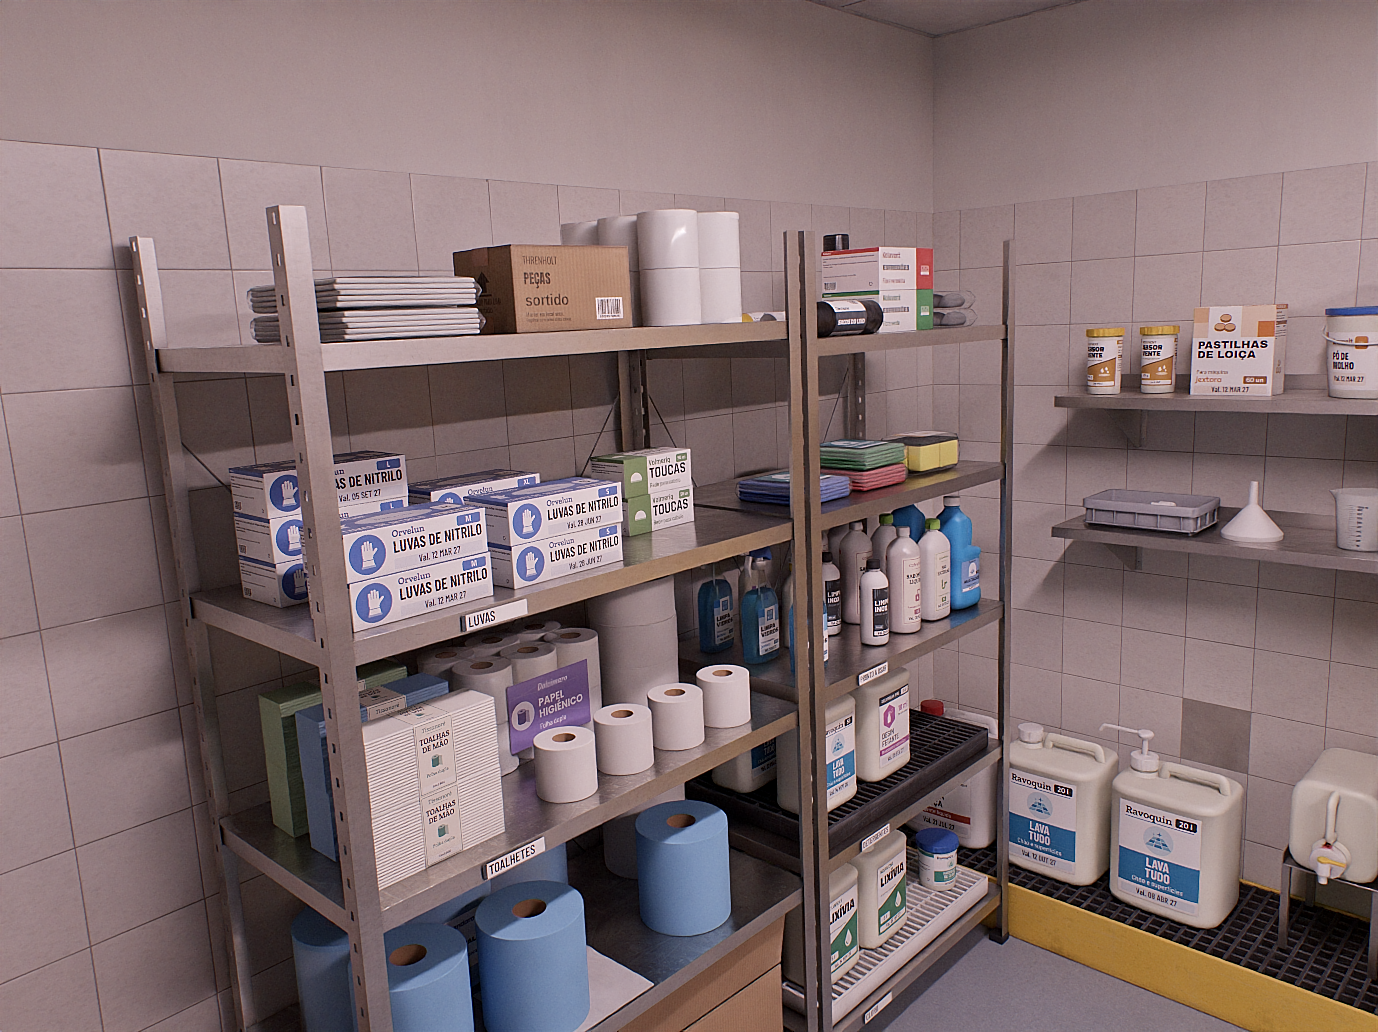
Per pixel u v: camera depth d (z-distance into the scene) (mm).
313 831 1694
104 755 1712
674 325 1877
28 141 1557
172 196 1706
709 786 2639
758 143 2718
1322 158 2617
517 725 1954
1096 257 3028
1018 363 3241
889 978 2629
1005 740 2912
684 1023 2101
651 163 2454
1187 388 2913
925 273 2517
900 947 2676
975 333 2590
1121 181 2947
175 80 1693
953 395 3410
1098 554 3167
